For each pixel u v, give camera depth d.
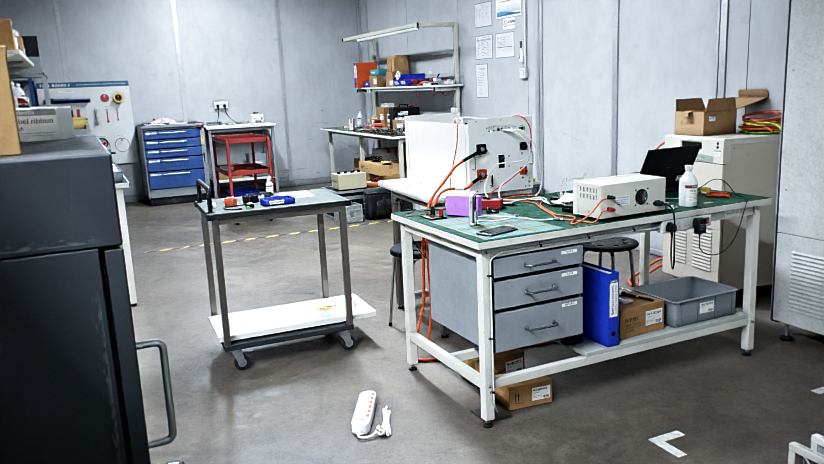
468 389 3.220
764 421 2.819
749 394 3.054
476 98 7.527
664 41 5.090
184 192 8.979
